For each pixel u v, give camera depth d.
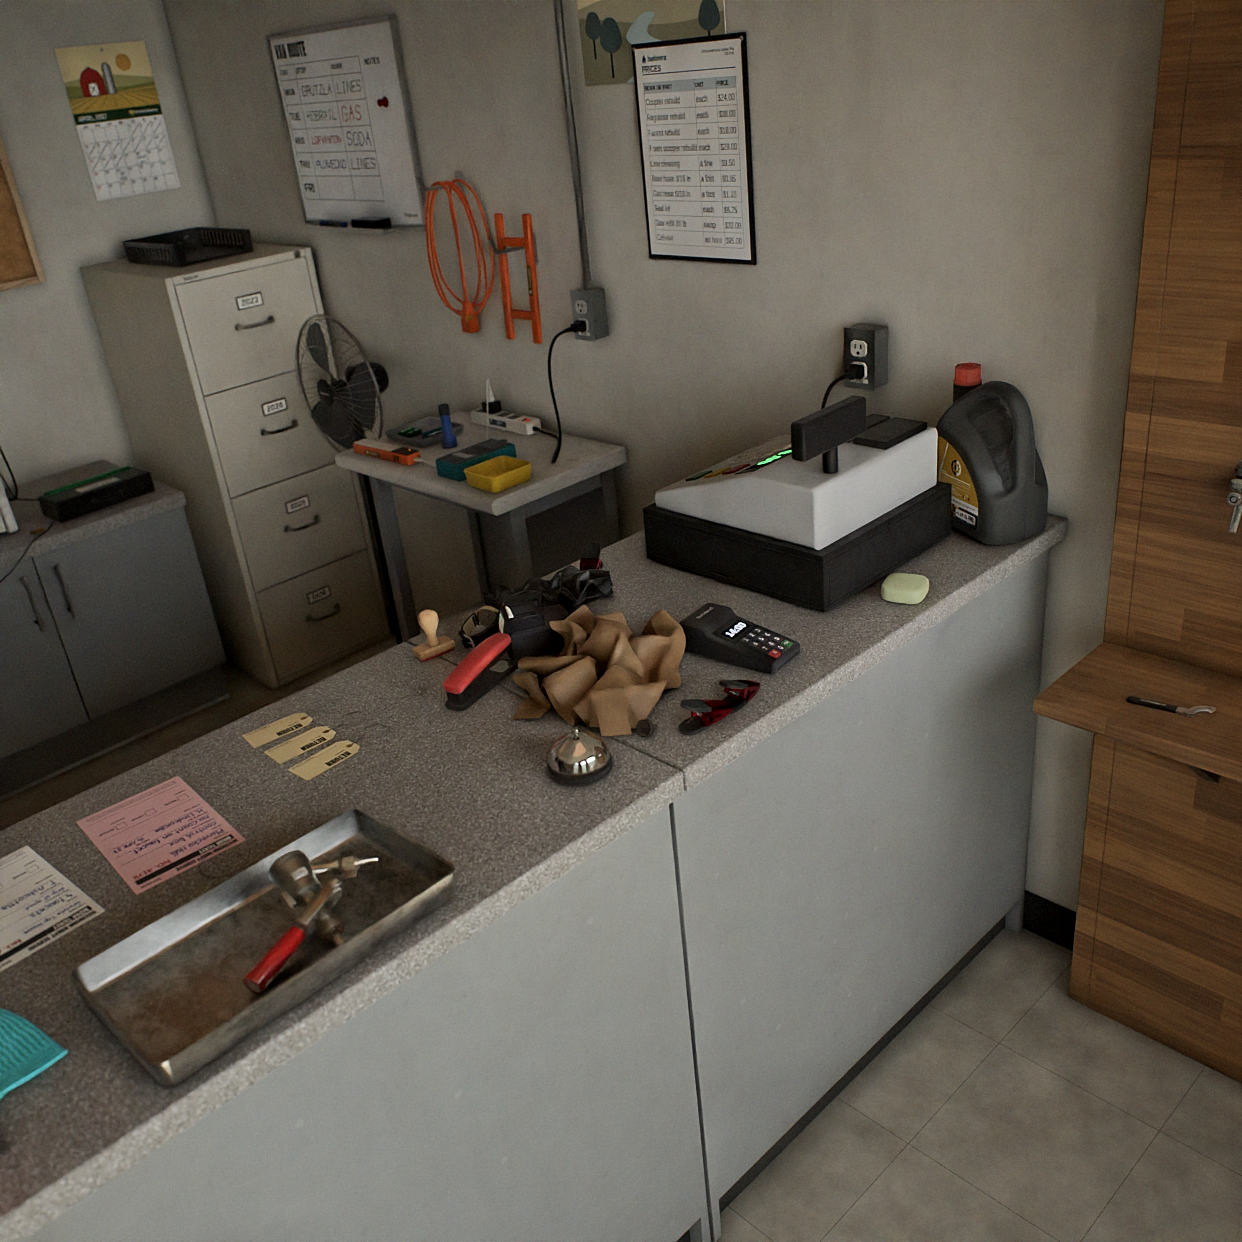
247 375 3.511
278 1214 1.255
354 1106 1.290
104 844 1.480
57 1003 1.229
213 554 3.789
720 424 2.606
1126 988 2.218
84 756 3.563
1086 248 1.874
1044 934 2.481
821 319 2.300
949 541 2.036
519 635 1.785
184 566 3.554
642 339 2.683
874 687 1.823
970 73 1.903
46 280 3.637
